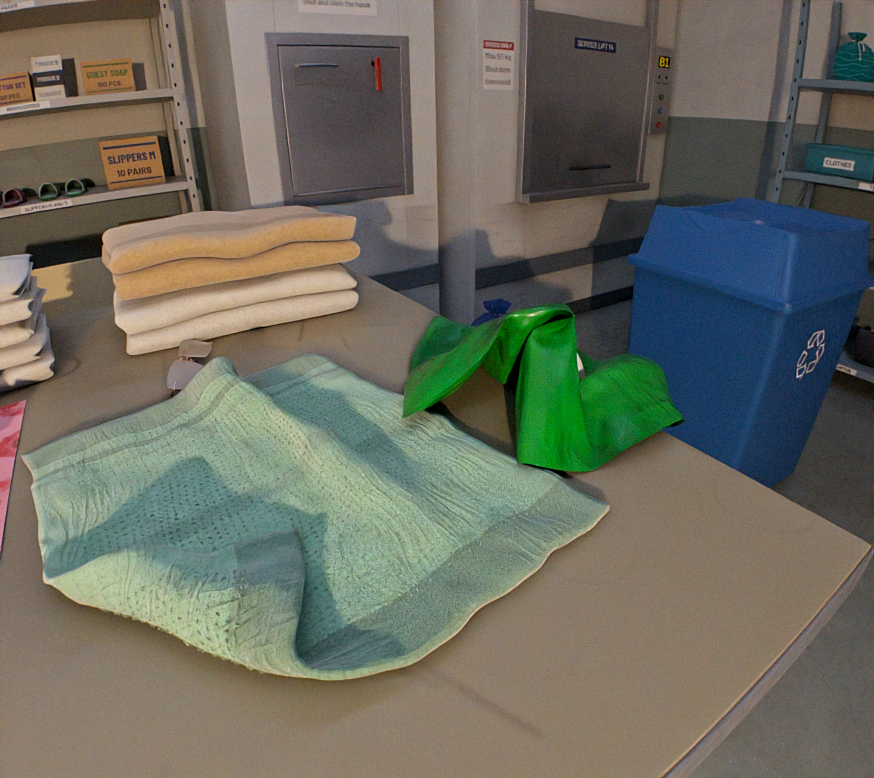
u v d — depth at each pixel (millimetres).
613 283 3164
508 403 474
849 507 1511
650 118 2783
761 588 279
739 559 300
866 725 904
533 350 403
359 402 466
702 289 1357
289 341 617
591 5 2323
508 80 2246
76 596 264
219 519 337
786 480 1650
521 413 391
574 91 2421
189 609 247
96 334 658
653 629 261
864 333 2083
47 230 2275
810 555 298
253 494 359
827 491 1587
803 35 1852
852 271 1288
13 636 254
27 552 312
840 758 854
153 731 215
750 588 280
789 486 1622
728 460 1414
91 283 1215
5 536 324
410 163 2368
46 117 2101
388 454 400
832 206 2287
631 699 227
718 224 1287
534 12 2145
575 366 404
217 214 716
